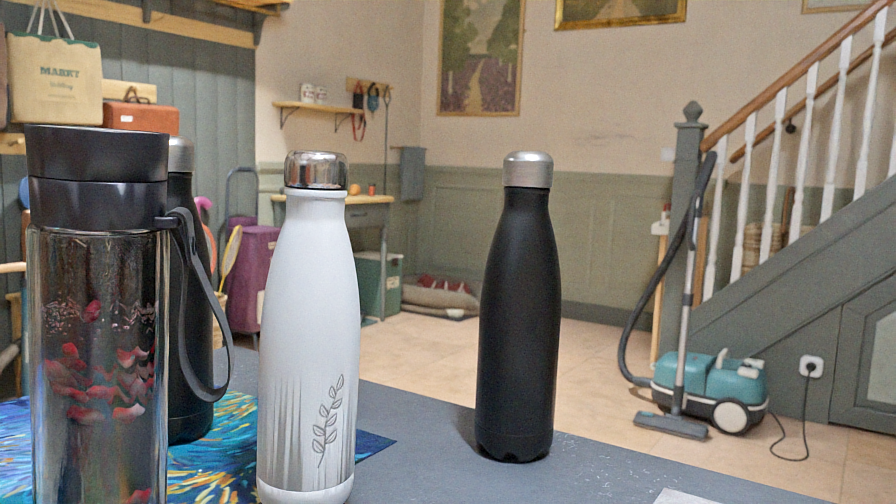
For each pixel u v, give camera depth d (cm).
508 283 56.2
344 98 431.9
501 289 56.6
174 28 323.1
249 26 360.6
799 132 374.3
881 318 269.9
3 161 267.1
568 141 445.9
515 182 56.3
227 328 37.5
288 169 45.2
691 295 270.7
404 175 479.0
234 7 351.2
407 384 313.3
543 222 56.7
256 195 362.7
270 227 356.7
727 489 55.3
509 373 56.9
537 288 56.1
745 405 264.4
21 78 258.2
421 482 54.5
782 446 259.7
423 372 331.5
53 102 268.8
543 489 54.1
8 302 274.6
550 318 56.9
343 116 432.9
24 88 259.5
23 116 260.5
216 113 349.0
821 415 283.8
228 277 347.0
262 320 46.7
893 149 262.1
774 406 293.1
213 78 345.1
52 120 269.4
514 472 56.8
